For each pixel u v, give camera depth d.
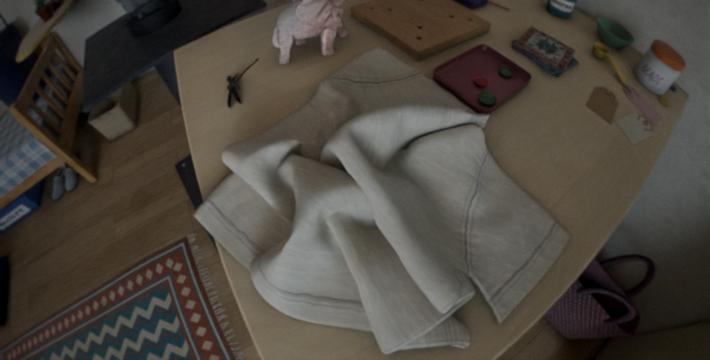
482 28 0.458
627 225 0.673
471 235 0.270
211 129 0.374
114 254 1.133
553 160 0.317
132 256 1.129
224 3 0.662
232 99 0.405
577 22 0.518
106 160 1.471
